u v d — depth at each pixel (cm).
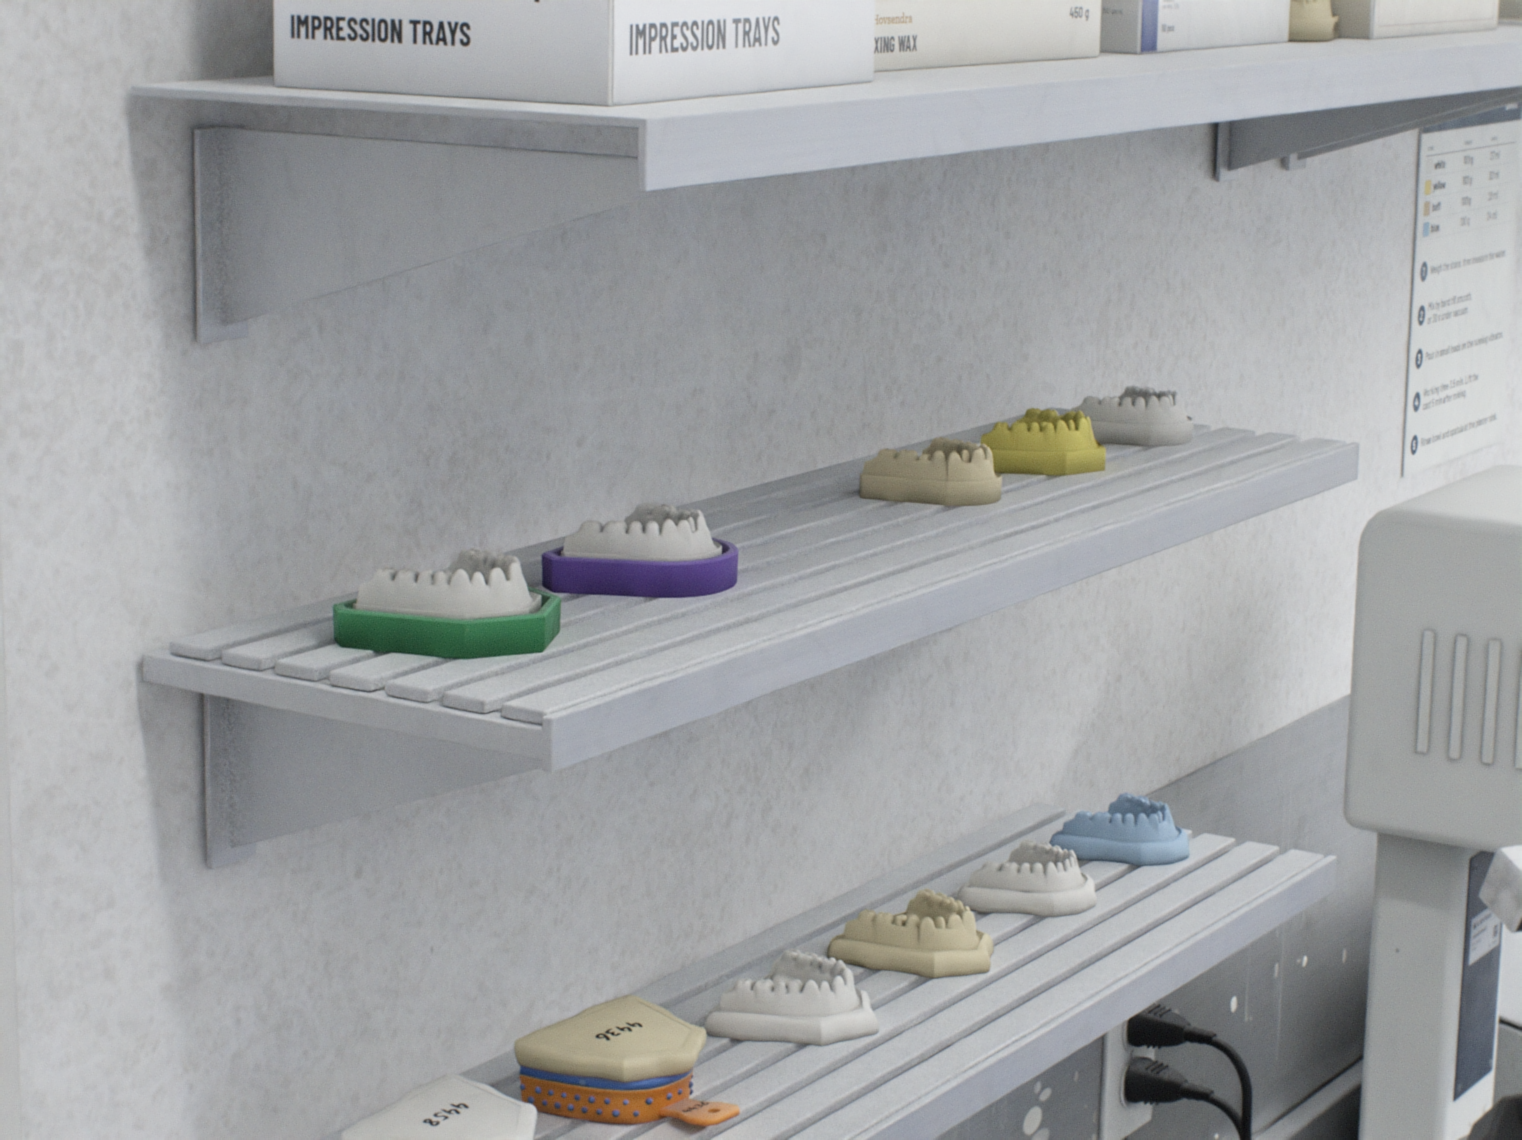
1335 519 237.0
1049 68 148.7
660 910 167.9
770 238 168.7
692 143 117.3
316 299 139.3
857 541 153.8
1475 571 205.4
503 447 151.8
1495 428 262.2
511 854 156.3
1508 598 204.4
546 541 152.6
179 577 134.3
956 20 147.8
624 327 158.7
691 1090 148.6
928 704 189.0
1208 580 219.6
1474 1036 221.3
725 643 133.1
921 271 182.2
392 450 144.9
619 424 159.4
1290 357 226.5
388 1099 150.5
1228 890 181.8
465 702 124.0
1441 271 248.0
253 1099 142.3
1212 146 211.8
